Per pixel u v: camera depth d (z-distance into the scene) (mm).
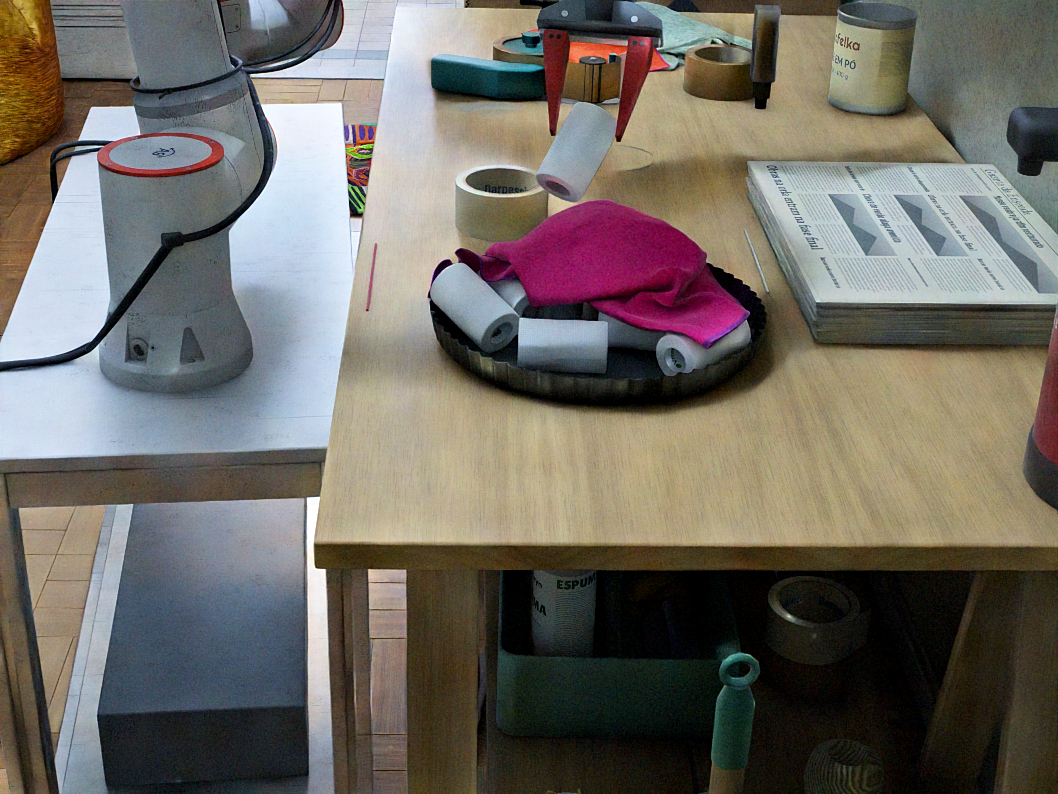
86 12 4512
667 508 1189
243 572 1971
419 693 1358
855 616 1736
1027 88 1798
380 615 2328
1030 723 1388
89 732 1850
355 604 1525
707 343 1332
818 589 1795
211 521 2072
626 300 1402
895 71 2036
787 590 1788
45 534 2493
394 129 1950
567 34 1391
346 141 4140
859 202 1656
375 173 1810
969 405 1348
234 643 1842
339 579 1509
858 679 1794
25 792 1583
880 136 1980
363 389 1344
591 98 2047
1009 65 1858
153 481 1440
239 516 2084
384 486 1206
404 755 2058
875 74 2033
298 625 1877
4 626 1498
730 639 1714
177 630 1861
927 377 1393
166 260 1484
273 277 1774
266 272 1786
